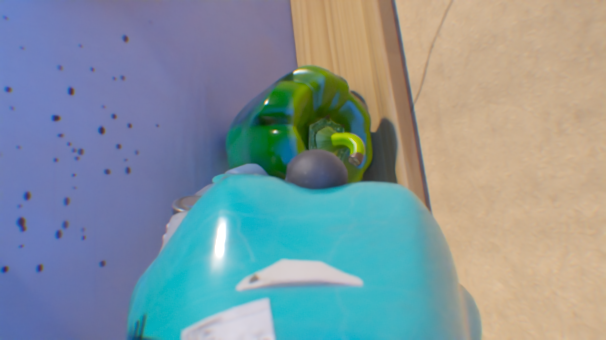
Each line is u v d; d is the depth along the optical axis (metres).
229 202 0.080
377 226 0.076
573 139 0.188
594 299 0.178
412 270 0.069
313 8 0.328
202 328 0.060
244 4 0.328
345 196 0.084
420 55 0.264
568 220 0.188
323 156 0.094
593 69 0.182
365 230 0.075
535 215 0.201
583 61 0.185
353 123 0.242
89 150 0.233
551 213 0.195
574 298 0.185
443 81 0.248
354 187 0.088
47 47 0.232
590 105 0.182
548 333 0.193
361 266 0.068
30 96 0.221
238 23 0.319
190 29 0.292
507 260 0.212
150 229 0.243
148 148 0.254
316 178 0.091
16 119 0.215
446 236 0.243
